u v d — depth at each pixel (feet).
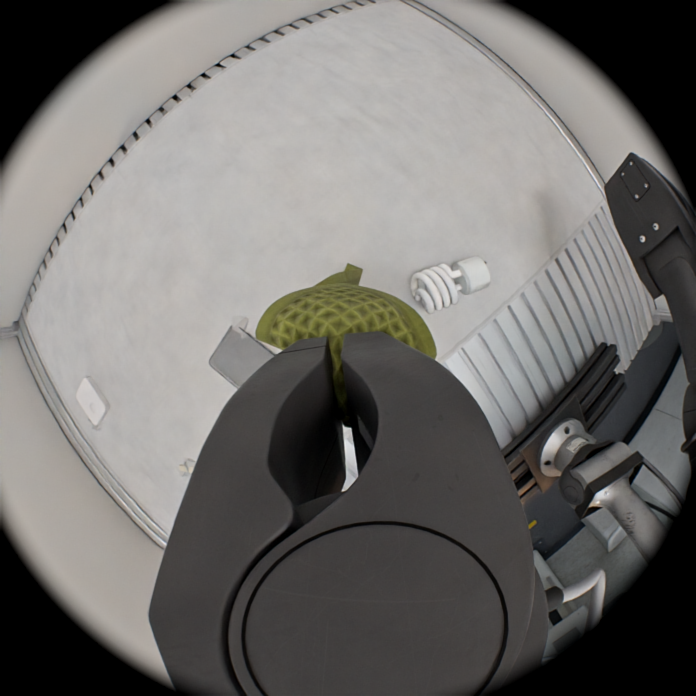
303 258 1.197
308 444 0.280
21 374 1.204
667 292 0.397
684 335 0.347
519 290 1.198
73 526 0.986
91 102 0.659
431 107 1.069
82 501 1.181
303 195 1.156
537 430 1.208
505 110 1.046
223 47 0.920
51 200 0.935
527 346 1.242
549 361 1.247
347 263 1.182
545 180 1.105
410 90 1.054
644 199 0.380
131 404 1.309
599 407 1.149
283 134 1.109
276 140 1.114
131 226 1.173
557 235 1.149
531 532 4.361
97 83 0.585
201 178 1.141
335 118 1.093
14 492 0.713
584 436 1.071
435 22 0.932
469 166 1.116
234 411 0.219
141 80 0.783
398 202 1.155
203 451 0.181
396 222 1.168
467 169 1.119
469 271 1.035
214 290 1.220
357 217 1.168
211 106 1.074
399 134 1.102
